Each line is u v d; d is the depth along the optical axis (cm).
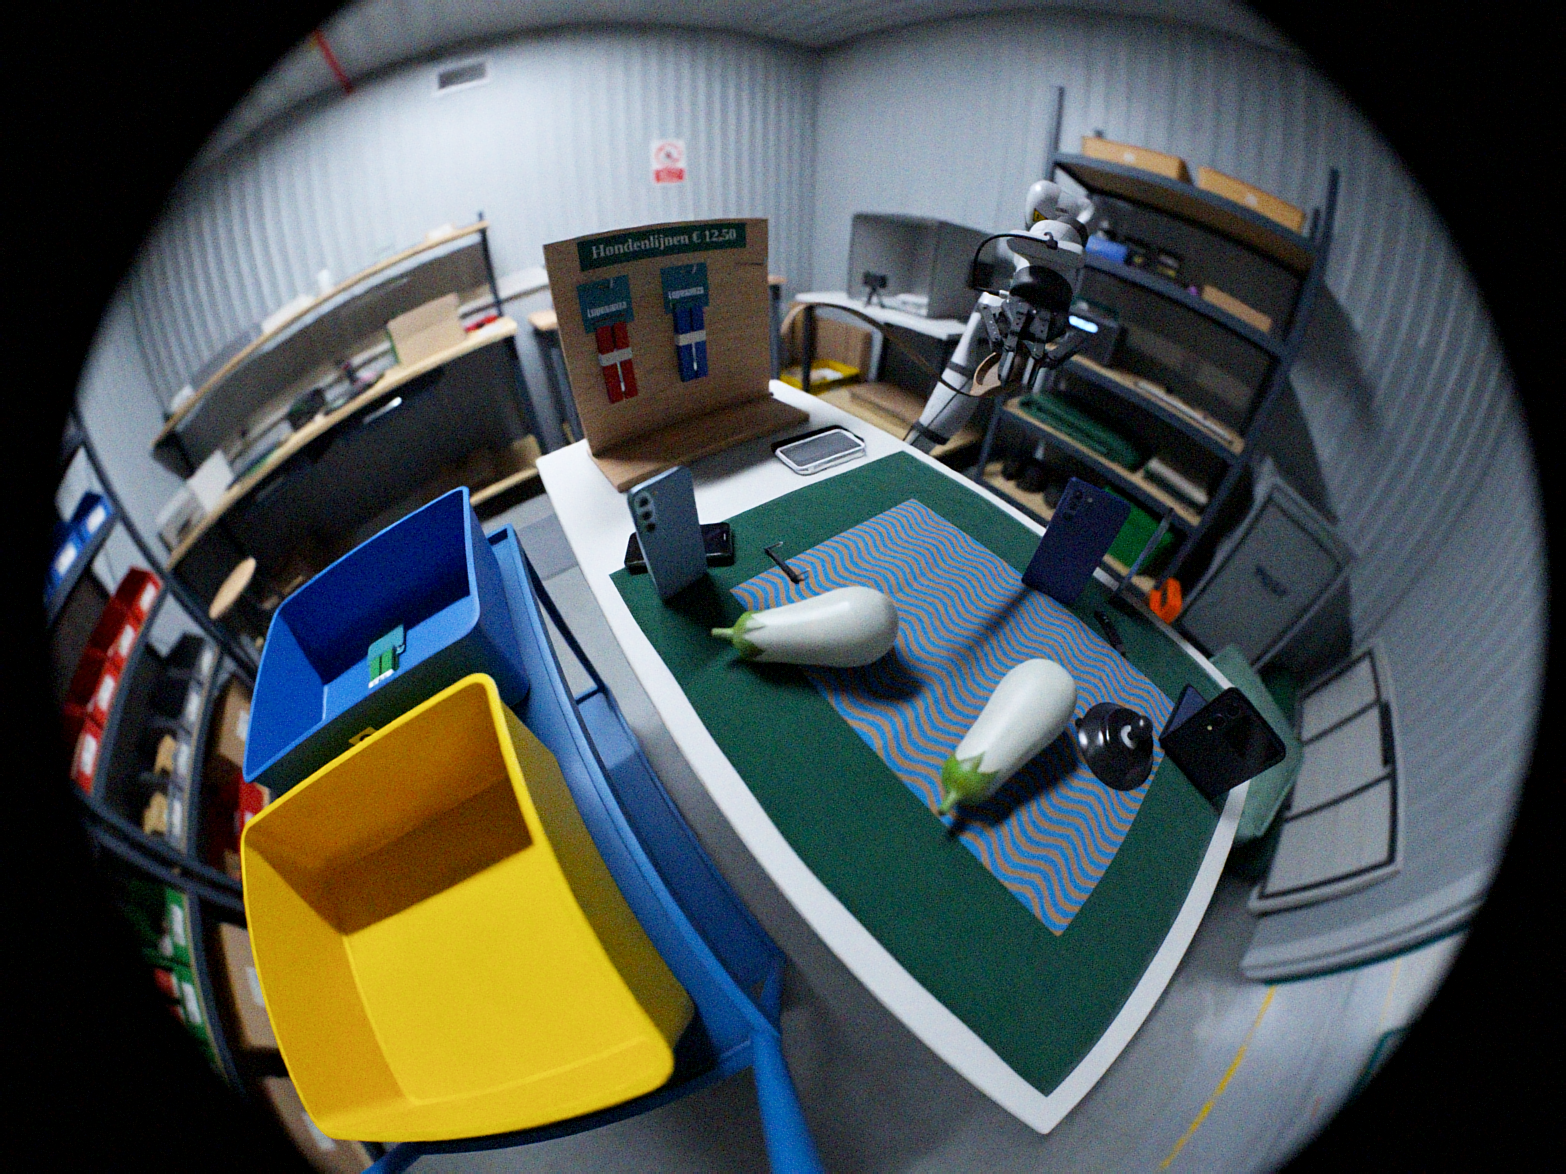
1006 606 47.1
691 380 70.1
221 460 60.9
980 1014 19.5
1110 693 38.7
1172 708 36.7
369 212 66.7
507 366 178.7
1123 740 32.6
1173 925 20.9
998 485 176.8
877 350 252.4
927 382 236.4
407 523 43.9
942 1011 20.3
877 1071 52.4
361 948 17.4
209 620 62.4
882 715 37.9
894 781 33.7
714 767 34.5
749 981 57.0
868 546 53.5
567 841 25.5
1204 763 28.3
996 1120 37.3
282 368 79.0
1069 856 27.7
